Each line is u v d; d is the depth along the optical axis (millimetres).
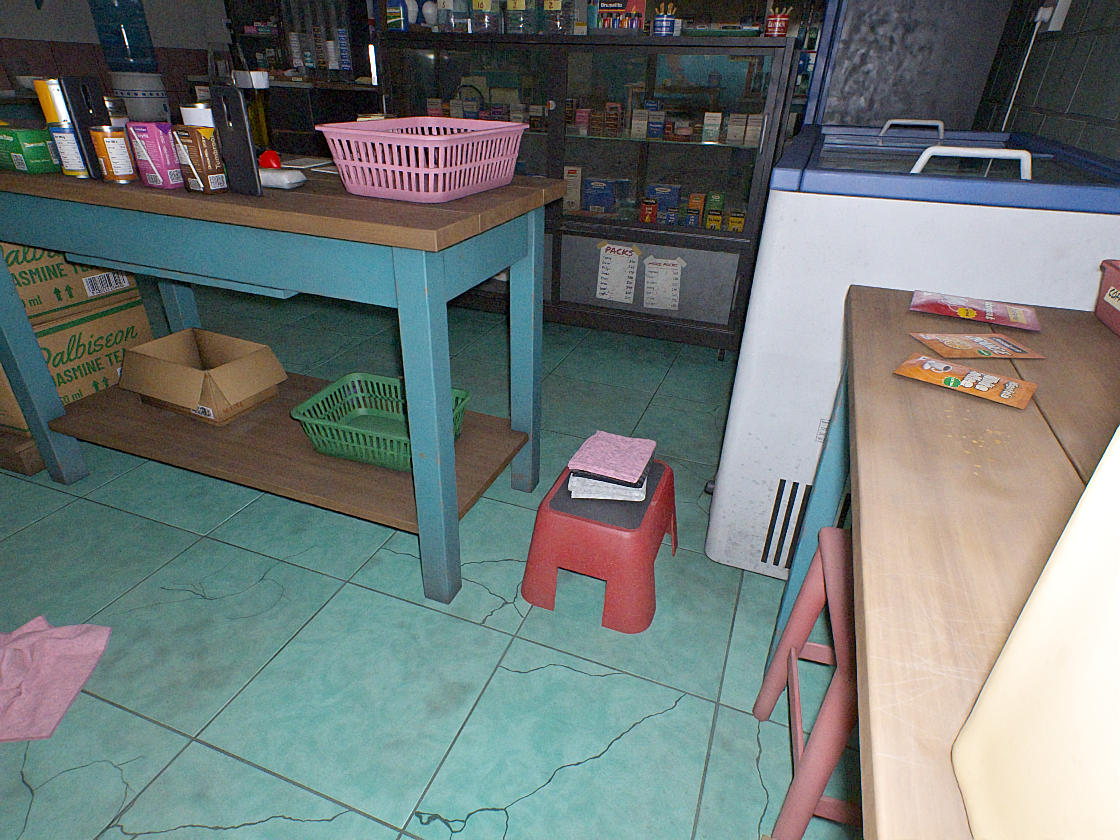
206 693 1155
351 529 1564
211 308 2902
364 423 1637
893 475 468
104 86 3980
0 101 3078
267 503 1647
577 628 1307
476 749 1072
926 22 2412
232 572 1424
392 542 1525
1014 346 693
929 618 346
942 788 264
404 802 995
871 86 2552
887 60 2499
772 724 1129
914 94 2515
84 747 1065
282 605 1342
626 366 2469
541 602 1349
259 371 1640
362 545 1513
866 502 437
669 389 2300
